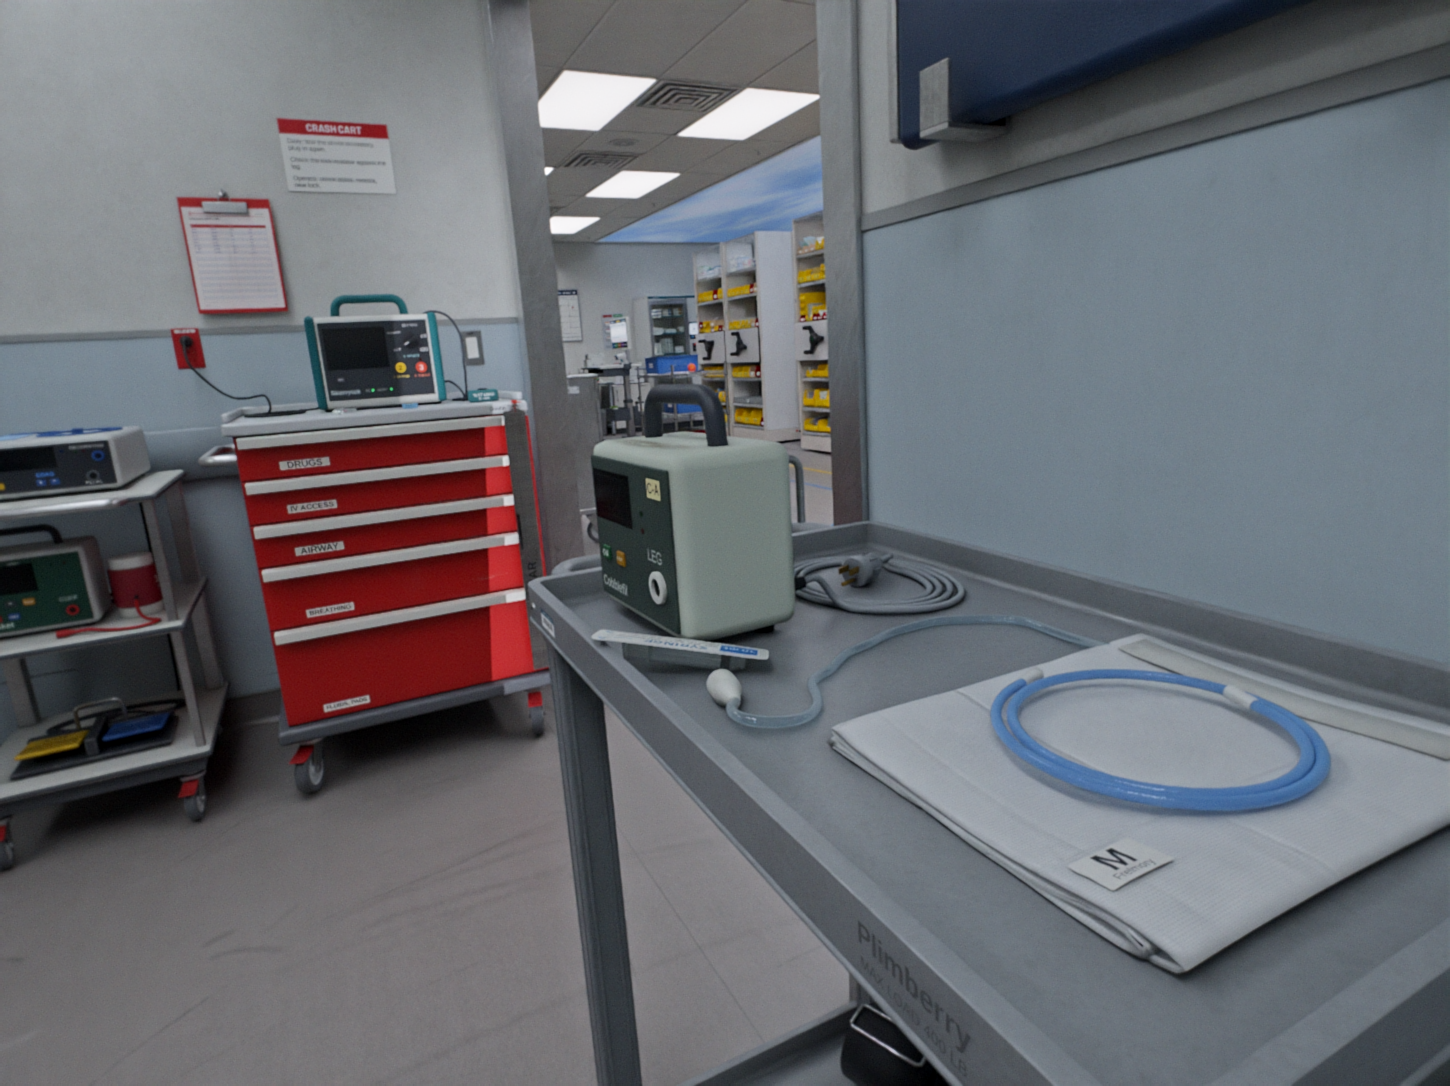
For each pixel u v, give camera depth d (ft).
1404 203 1.748
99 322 7.473
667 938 5.075
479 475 7.290
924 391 3.213
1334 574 1.982
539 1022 4.488
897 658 2.134
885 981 1.042
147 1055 4.427
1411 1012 0.875
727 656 2.093
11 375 7.254
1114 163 2.328
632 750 7.531
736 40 14.788
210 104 7.571
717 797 1.467
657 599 2.265
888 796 1.487
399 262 8.504
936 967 0.943
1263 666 1.946
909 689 1.939
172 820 6.804
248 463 6.468
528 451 7.308
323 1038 4.469
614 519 2.487
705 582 2.194
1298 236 1.940
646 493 2.246
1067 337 2.572
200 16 7.430
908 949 0.983
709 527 2.173
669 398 2.415
